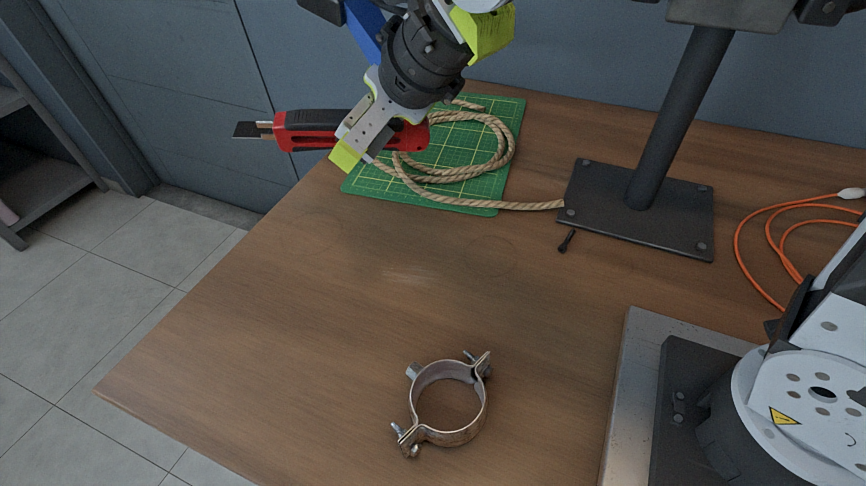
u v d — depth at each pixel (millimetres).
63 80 1433
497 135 636
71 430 1149
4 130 1864
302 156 1144
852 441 225
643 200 510
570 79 707
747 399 266
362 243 506
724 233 502
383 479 335
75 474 1075
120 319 1387
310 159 1139
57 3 1279
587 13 628
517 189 565
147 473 1072
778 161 592
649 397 357
